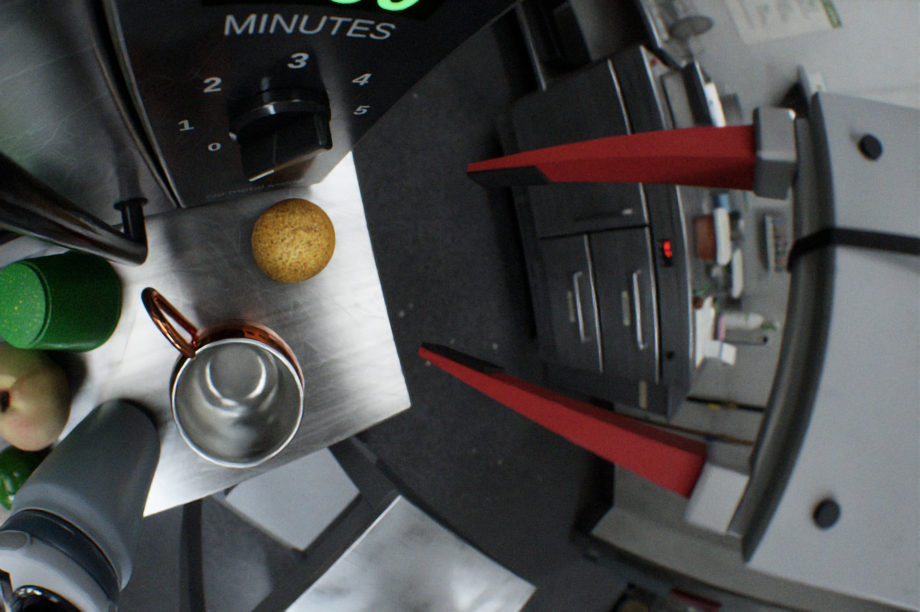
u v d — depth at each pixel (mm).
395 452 1351
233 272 258
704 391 1604
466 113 1539
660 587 1755
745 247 1275
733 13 887
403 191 1355
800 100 743
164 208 198
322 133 127
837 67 594
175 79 77
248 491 735
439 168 1455
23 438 102
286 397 263
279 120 121
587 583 2560
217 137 131
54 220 55
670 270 999
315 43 89
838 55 562
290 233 254
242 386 261
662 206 963
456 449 1539
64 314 124
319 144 127
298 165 214
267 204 273
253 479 746
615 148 87
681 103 860
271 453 191
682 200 918
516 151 1430
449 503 1522
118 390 198
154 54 61
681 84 832
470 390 1579
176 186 169
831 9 472
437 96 1439
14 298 90
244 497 728
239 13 62
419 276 1408
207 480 238
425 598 377
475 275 1582
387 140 1304
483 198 1605
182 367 161
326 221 280
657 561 1662
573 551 2290
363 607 323
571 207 1252
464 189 1537
